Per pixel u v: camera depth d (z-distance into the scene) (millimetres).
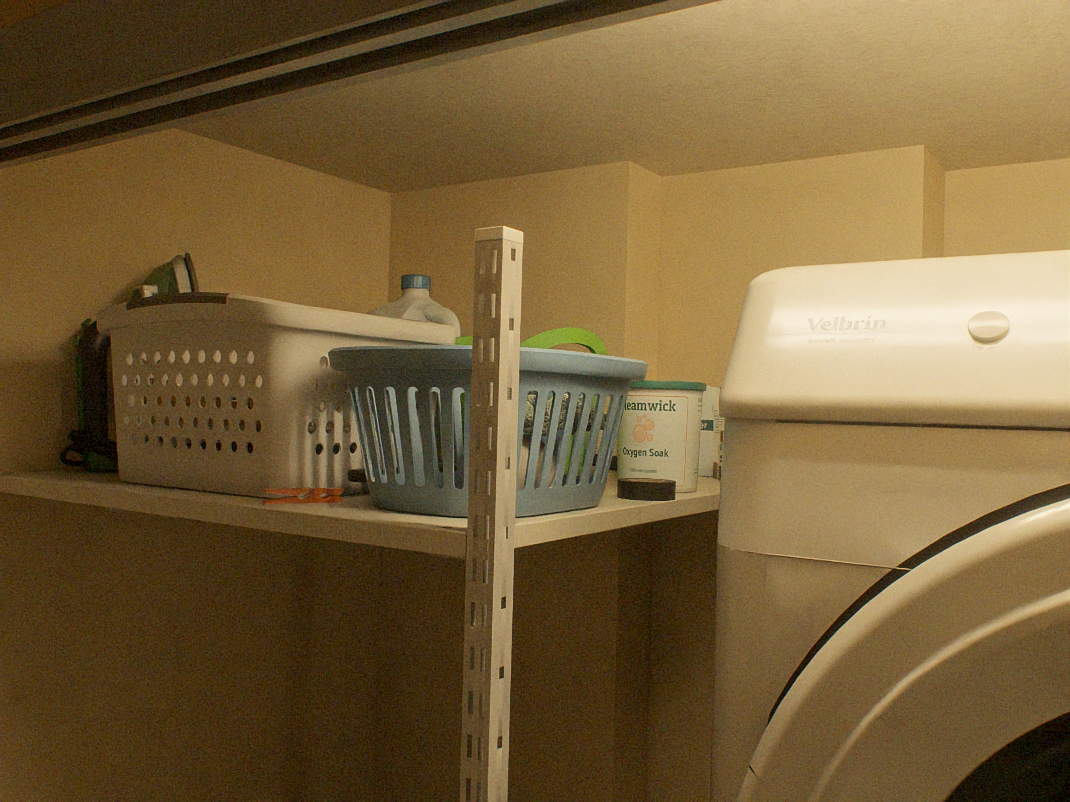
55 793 1159
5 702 1107
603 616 1399
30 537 1130
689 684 1439
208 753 1351
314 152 1397
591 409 898
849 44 935
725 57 980
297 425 871
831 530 596
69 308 1167
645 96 1109
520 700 1478
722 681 643
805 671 568
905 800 530
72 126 672
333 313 879
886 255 1294
